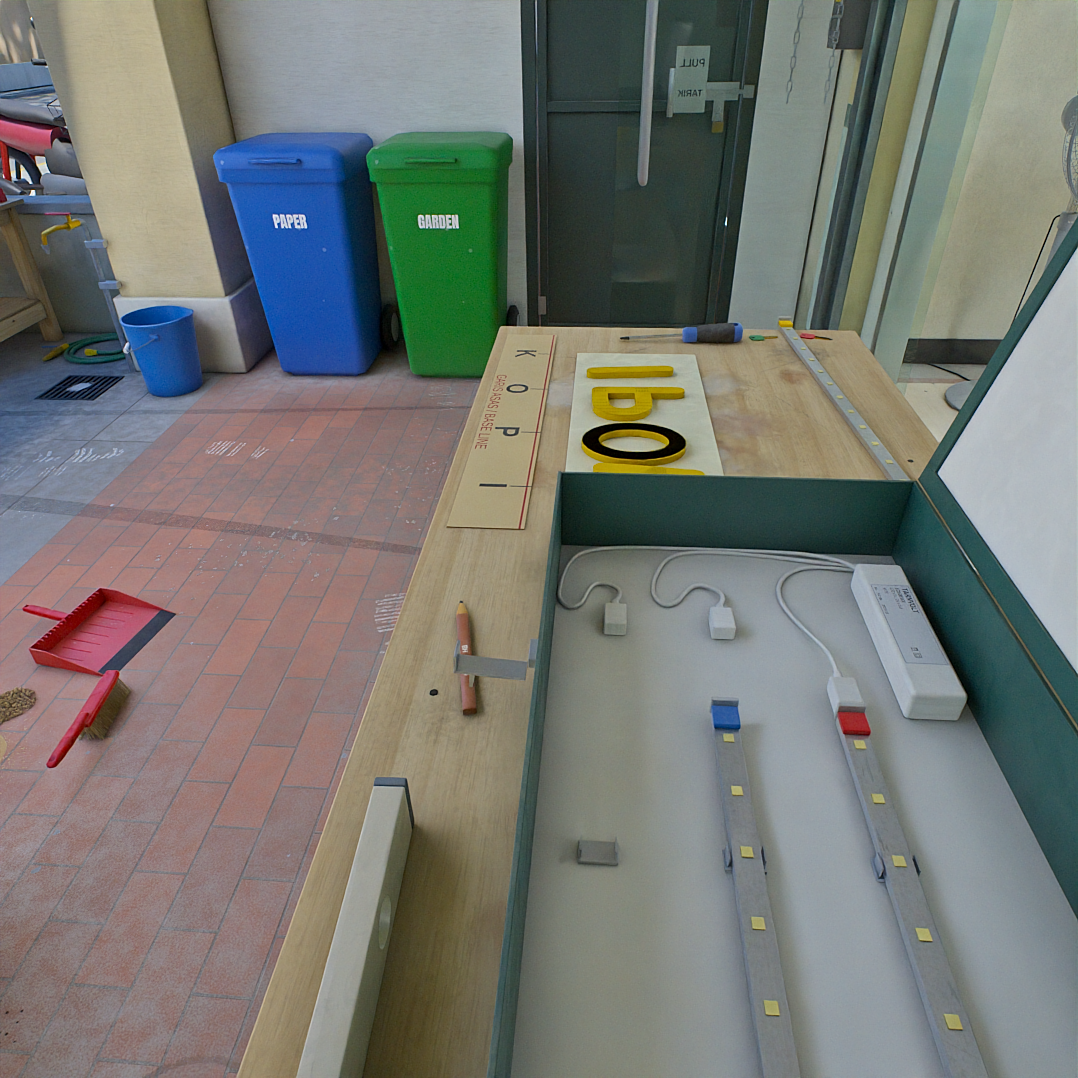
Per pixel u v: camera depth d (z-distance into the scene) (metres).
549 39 2.936
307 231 2.893
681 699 0.657
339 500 2.449
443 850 0.546
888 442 1.044
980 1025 0.444
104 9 2.621
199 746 1.633
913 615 0.695
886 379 1.219
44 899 1.354
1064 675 0.527
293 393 3.146
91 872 1.396
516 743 0.625
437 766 0.607
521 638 0.729
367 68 3.012
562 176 3.204
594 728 0.631
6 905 1.346
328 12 2.918
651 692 0.664
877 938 0.486
